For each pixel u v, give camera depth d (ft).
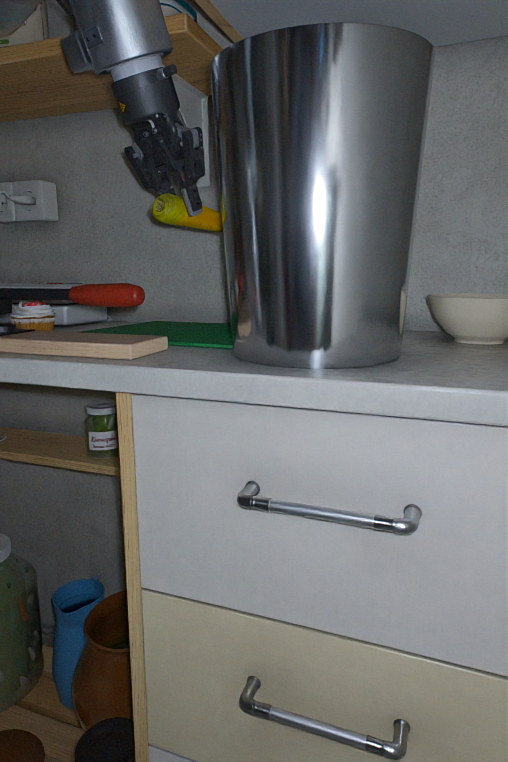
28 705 3.706
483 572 1.554
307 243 1.607
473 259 2.715
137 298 1.986
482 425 1.482
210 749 2.062
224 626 1.929
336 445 1.642
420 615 1.652
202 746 2.074
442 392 1.441
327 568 1.734
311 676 1.835
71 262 3.605
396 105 1.539
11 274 3.810
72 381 1.891
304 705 1.868
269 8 2.174
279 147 1.553
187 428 1.828
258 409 1.717
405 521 1.498
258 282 1.717
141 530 1.986
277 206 1.606
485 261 2.697
